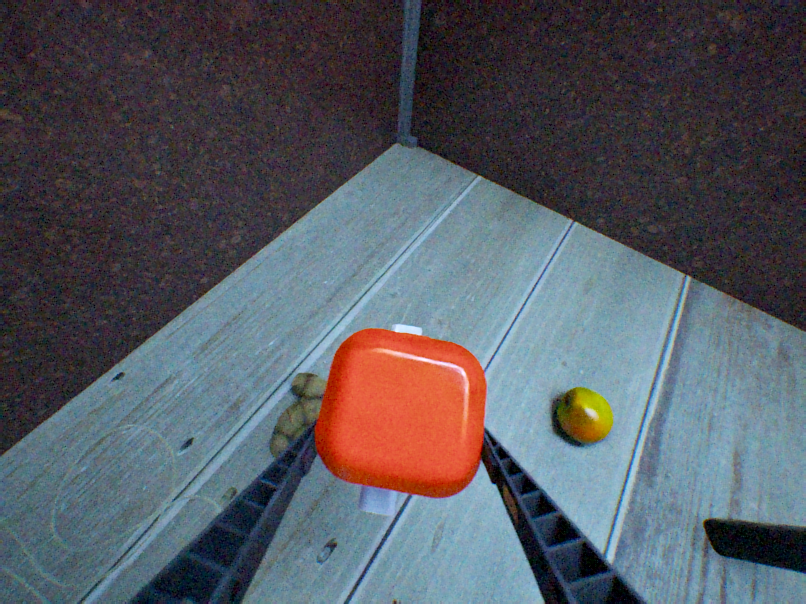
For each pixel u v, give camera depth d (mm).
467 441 127
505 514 338
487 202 584
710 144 393
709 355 446
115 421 366
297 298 461
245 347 420
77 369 362
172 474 342
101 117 264
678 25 343
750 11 310
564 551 83
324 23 384
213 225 408
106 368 392
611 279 507
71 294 316
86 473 339
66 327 329
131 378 392
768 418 404
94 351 367
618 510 345
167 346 415
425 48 516
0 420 324
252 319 441
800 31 301
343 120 500
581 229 560
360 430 125
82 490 331
